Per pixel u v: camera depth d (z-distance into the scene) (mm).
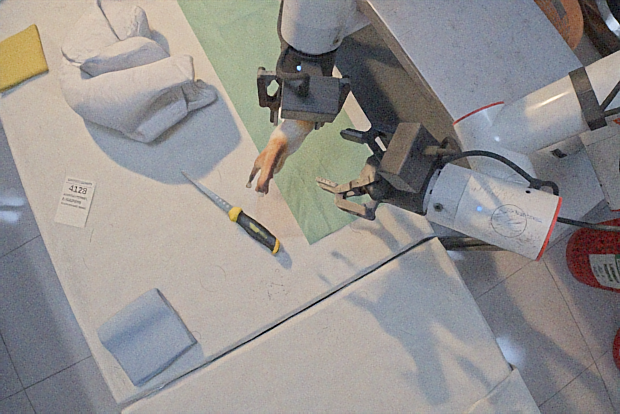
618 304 1563
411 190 409
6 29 850
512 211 387
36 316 1530
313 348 729
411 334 734
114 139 801
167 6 860
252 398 710
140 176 786
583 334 1540
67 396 1472
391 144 409
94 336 726
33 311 1534
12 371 1483
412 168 394
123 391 708
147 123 752
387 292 750
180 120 810
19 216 1608
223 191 782
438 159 453
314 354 726
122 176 786
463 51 842
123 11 777
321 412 706
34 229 1598
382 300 747
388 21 852
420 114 1450
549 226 365
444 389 715
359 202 779
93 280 746
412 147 389
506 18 861
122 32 759
